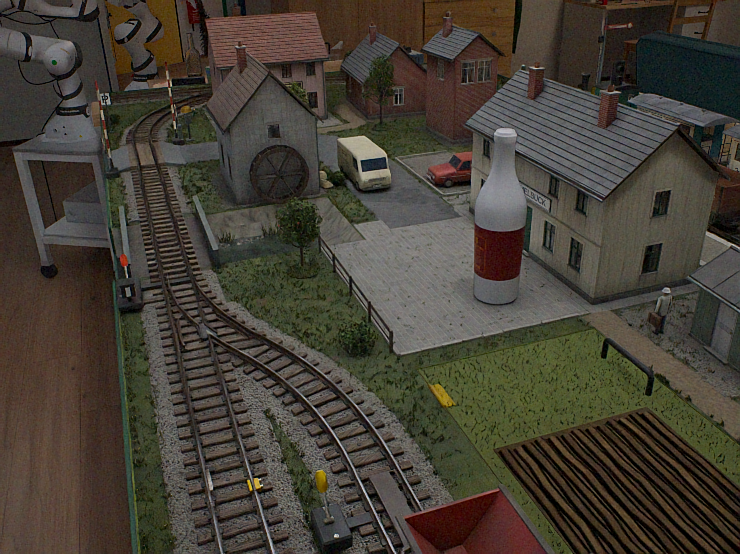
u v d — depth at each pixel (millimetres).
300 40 2148
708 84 3081
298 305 1178
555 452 843
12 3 2820
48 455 2119
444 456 844
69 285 3104
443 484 803
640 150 1069
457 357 1031
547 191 1225
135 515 772
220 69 2050
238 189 1575
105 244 3021
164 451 861
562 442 861
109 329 2763
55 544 1816
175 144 2014
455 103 1922
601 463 827
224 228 1552
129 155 1896
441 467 828
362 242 1397
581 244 1280
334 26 4918
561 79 6290
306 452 853
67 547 1807
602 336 1074
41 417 2282
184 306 1168
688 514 753
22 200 4062
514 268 1137
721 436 866
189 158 1904
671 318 1115
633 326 1096
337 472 818
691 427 883
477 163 1455
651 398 936
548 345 1055
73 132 2941
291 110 1540
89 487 1996
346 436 870
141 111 2388
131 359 1045
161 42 7555
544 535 735
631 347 1042
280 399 946
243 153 1544
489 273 1139
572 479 802
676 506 765
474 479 809
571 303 1164
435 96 2014
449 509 624
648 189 1094
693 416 901
